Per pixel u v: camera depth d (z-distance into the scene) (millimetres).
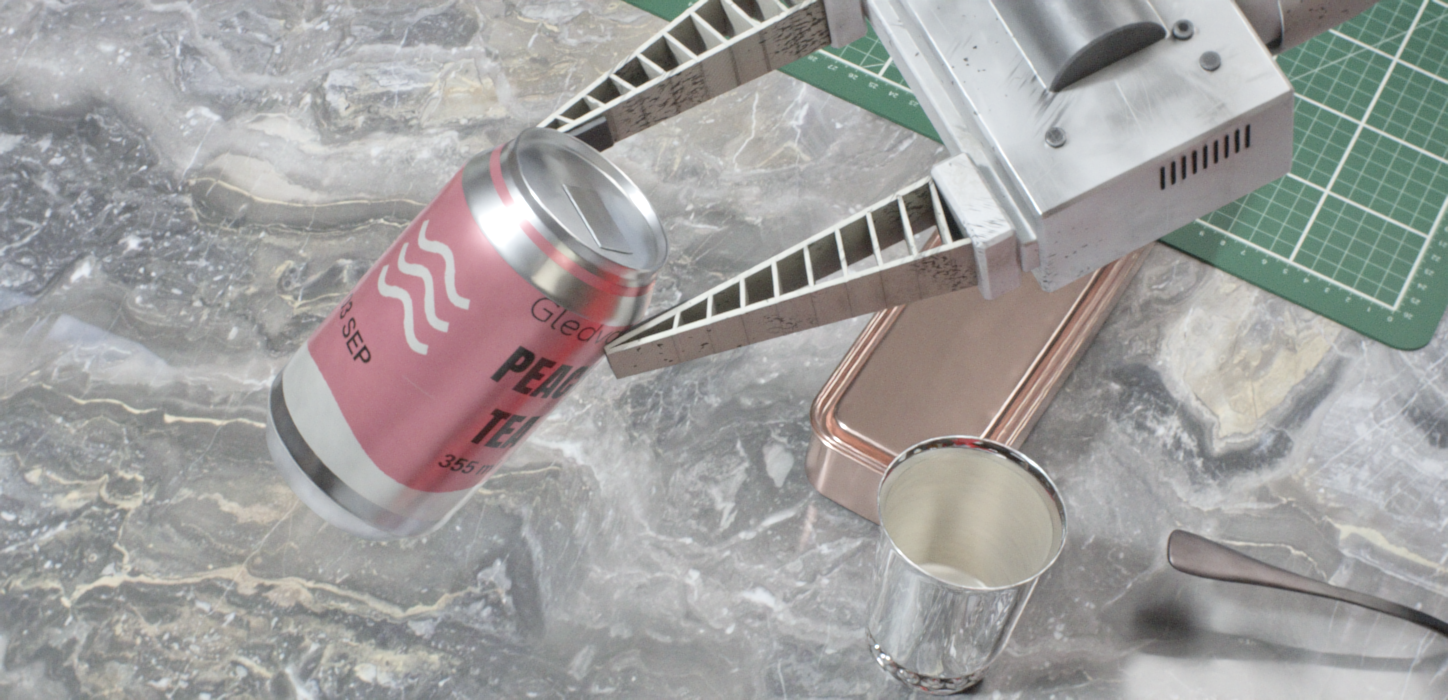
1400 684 1405
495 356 980
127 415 1405
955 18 1003
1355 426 1490
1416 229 1566
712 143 1544
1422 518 1463
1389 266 1550
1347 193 1575
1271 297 1531
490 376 984
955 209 986
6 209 1465
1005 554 1372
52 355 1419
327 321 1015
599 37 1576
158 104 1514
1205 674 1396
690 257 1499
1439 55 1642
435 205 990
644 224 1007
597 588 1382
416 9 1572
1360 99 1615
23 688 1316
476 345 979
